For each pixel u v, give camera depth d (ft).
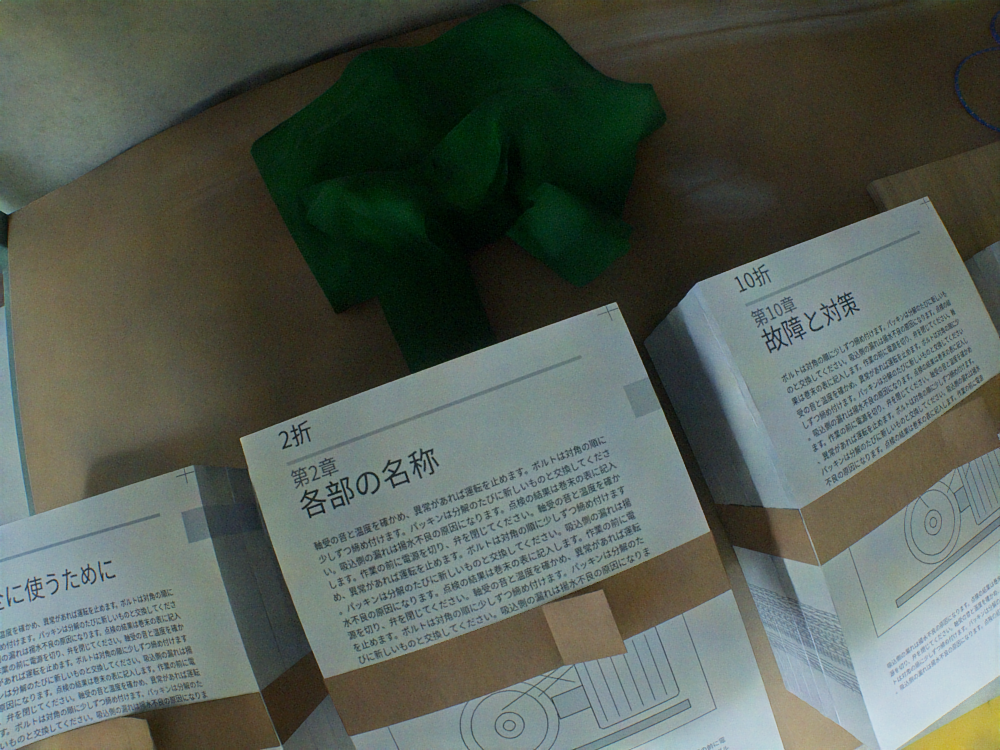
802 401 0.811
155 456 1.151
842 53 1.384
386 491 0.791
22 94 1.099
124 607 0.759
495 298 1.221
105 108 1.256
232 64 1.349
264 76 1.454
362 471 0.794
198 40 1.208
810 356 0.828
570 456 0.817
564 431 0.824
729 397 0.886
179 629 0.762
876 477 0.790
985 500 0.797
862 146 1.317
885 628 0.743
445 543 0.781
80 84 1.146
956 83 1.370
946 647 0.739
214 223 1.257
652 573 0.786
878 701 0.716
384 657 0.741
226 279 1.230
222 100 1.467
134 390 1.179
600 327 0.860
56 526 0.775
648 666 0.759
